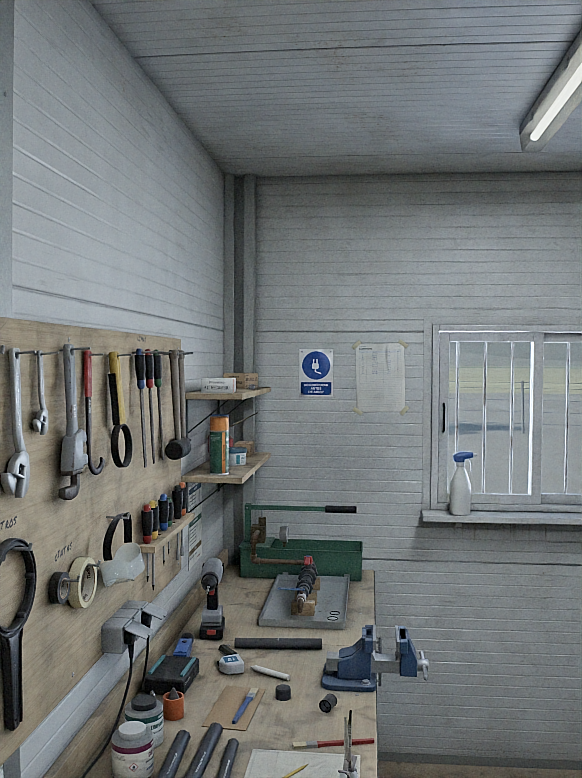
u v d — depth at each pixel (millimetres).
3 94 1243
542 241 3084
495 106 2288
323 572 2957
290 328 3215
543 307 3093
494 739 3176
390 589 3205
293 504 3239
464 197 3114
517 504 3133
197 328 2700
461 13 1671
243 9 1662
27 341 1307
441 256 3133
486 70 2003
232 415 3195
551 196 3074
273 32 1781
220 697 1907
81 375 1557
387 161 2942
